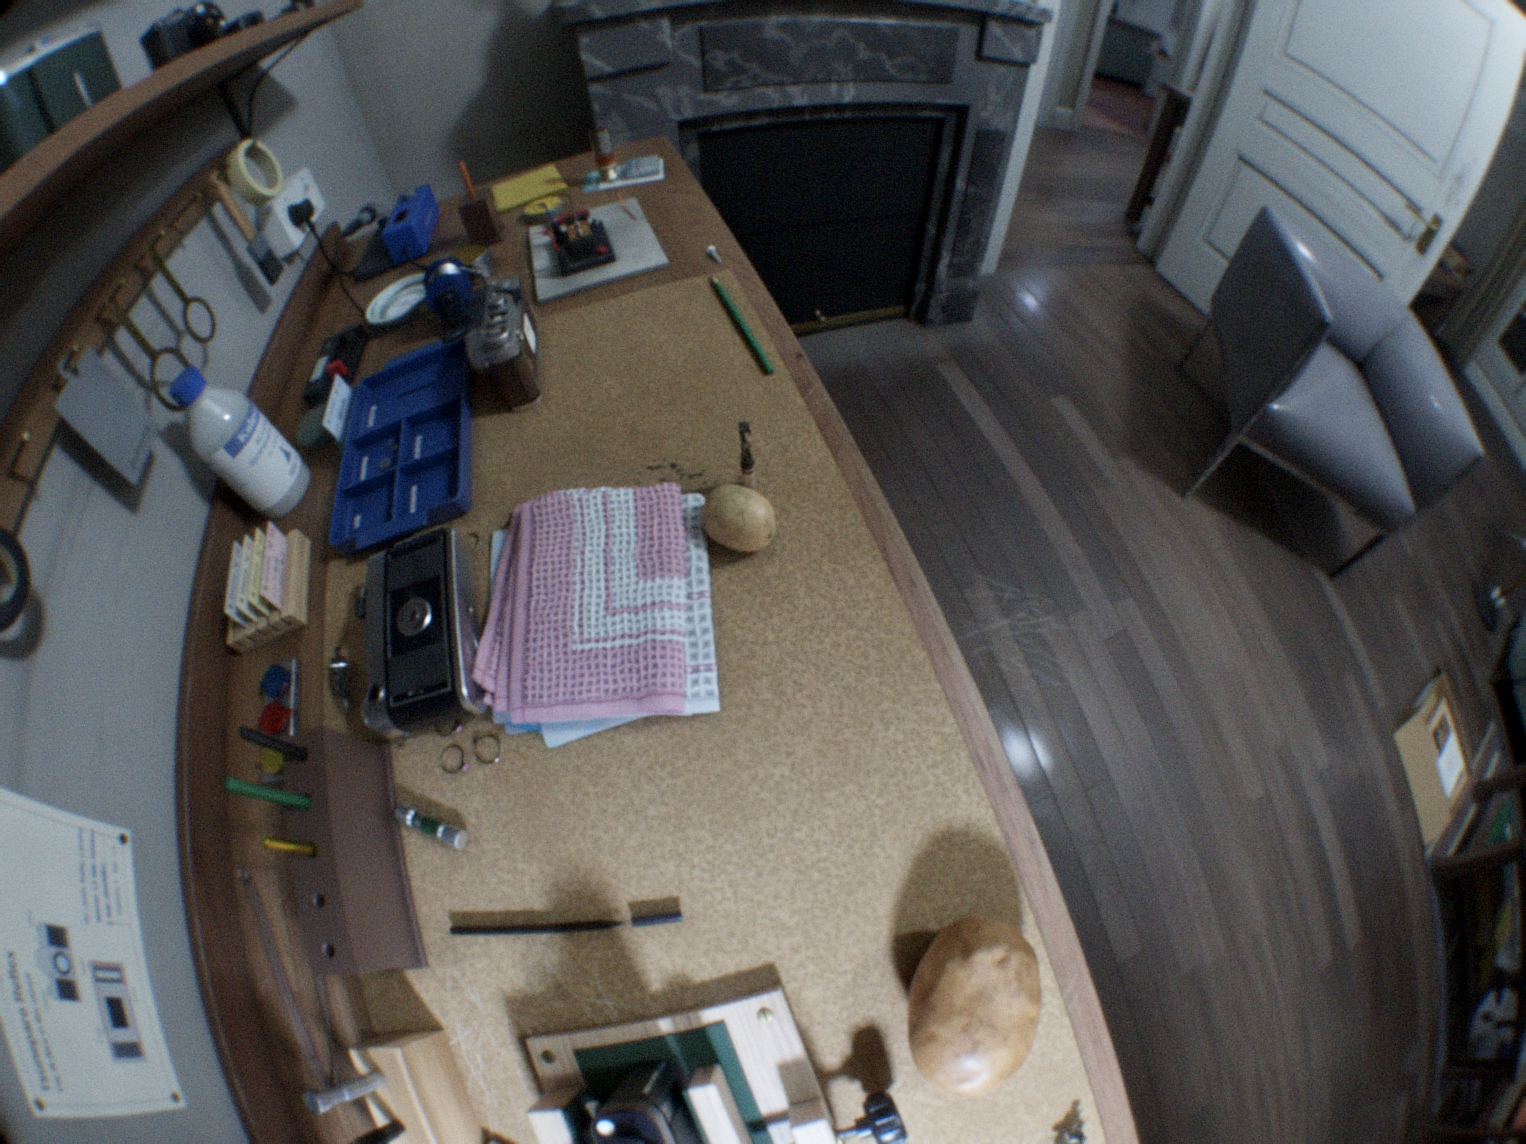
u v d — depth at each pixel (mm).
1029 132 1297
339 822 253
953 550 1289
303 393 522
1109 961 848
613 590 357
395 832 303
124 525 268
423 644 325
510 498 427
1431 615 1125
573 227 569
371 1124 203
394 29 637
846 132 1072
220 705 338
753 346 490
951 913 286
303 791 253
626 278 566
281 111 471
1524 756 753
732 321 515
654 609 348
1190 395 1550
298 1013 237
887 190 1245
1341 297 933
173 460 339
